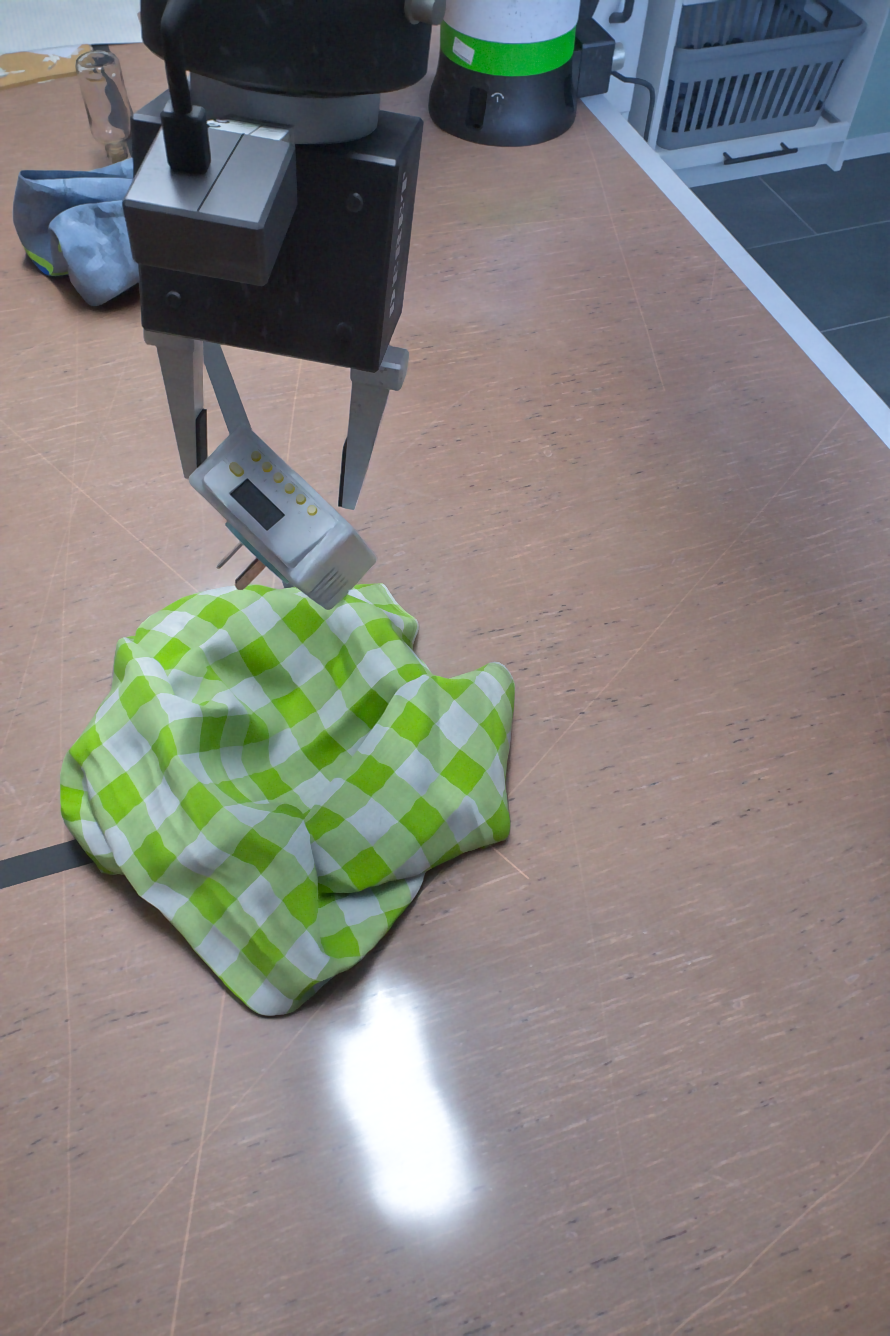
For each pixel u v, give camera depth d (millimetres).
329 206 375
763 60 2414
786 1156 510
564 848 605
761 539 752
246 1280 473
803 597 721
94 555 727
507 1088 526
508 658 684
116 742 569
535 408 829
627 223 988
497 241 965
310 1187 497
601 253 958
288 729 636
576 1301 472
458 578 723
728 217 2564
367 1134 512
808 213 2585
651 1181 502
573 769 636
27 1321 462
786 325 907
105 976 554
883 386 2199
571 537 748
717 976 563
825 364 876
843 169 2715
